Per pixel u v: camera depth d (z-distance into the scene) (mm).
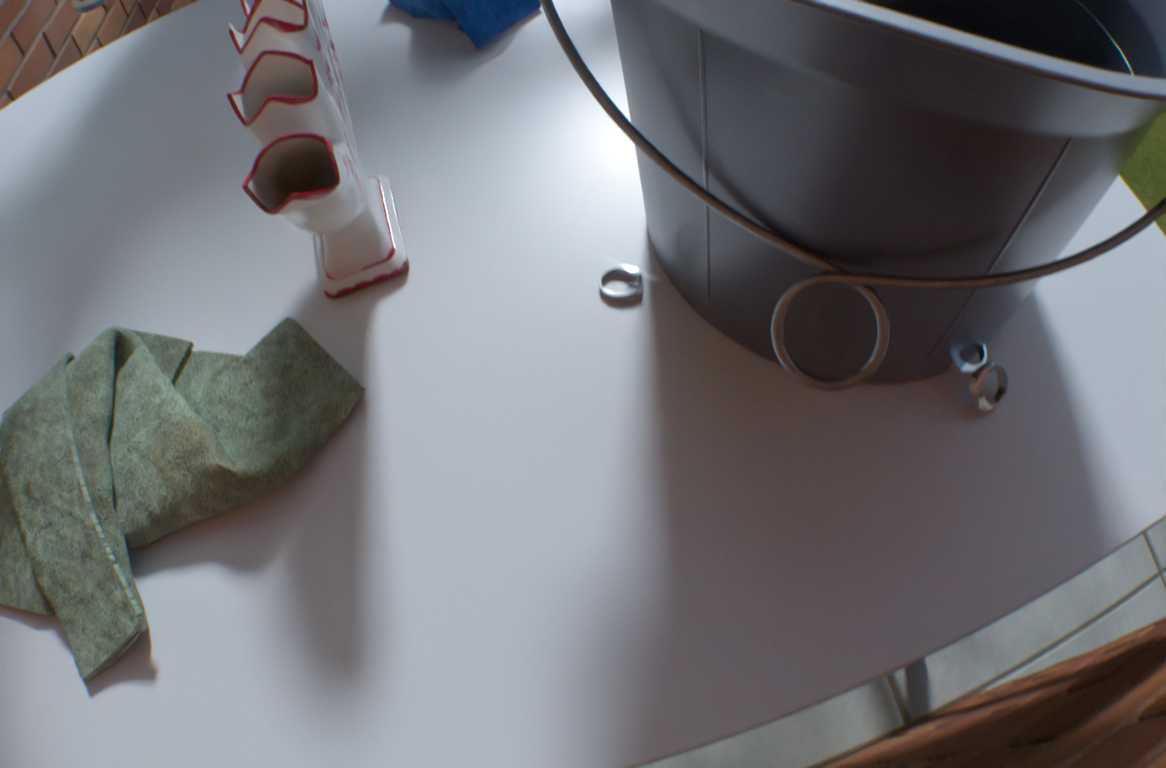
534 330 387
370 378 378
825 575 314
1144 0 234
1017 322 376
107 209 476
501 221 428
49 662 296
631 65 282
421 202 441
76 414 335
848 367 345
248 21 291
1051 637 986
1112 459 329
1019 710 538
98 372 346
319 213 306
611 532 331
